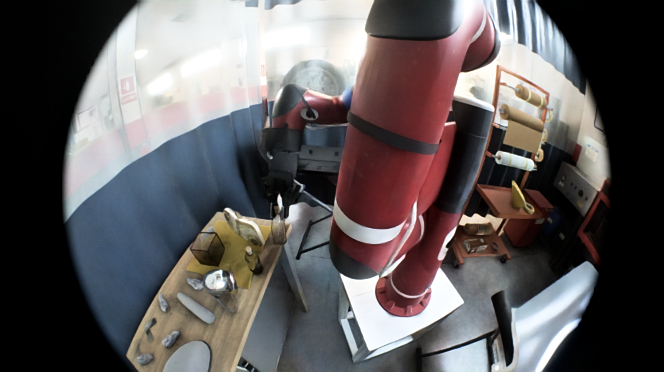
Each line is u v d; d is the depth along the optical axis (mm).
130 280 339
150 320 253
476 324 823
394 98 130
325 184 1698
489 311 872
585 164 699
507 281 1034
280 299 919
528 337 184
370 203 194
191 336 271
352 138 178
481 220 1737
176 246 631
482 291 1033
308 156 1308
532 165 856
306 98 414
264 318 807
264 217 1558
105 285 200
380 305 530
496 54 141
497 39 116
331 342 876
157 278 470
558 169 1053
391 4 91
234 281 432
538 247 1228
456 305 485
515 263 1161
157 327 247
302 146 1331
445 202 320
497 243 1282
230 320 341
